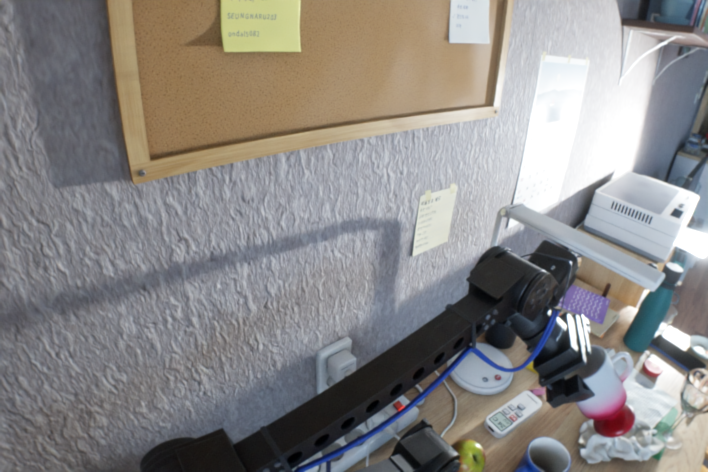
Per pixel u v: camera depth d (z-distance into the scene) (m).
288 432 0.304
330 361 0.666
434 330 0.376
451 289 0.885
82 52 0.296
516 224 0.977
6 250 0.313
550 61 0.784
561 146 0.982
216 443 0.290
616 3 0.914
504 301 0.400
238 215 0.466
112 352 0.425
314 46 0.428
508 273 0.408
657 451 0.641
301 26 0.408
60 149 0.316
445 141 0.657
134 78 0.321
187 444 0.287
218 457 0.279
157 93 0.346
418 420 0.766
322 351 0.667
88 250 0.367
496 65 0.651
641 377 0.835
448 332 0.372
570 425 0.734
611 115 1.182
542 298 0.425
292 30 0.402
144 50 0.322
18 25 0.256
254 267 0.512
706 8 1.005
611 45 0.984
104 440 0.460
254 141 0.424
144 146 0.351
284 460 0.289
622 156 1.458
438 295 0.856
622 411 0.481
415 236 0.706
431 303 0.851
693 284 2.393
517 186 0.892
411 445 0.520
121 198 0.371
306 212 0.530
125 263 0.398
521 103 0.769
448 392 0.831
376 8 0.456
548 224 0.654
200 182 0.420
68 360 0.391
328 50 0.441
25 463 0.395
